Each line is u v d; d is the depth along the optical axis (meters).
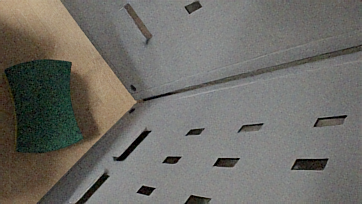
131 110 0.360
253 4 0.198
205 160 0.179
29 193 0.301
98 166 0.279
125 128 0.325
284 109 0.172
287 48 0.205
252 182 0.139
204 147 0.192
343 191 0.102
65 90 0.311
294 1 0.178
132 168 0.231
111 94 0.370
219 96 0.244
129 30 0.299
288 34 0.197
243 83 0.235
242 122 0.189
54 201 0.274
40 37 0.327
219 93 0.249
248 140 0.169
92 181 0.240
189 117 0.246
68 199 0.257
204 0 0.221
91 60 0.360
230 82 0.253
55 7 0.340
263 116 0.180
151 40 0.288
